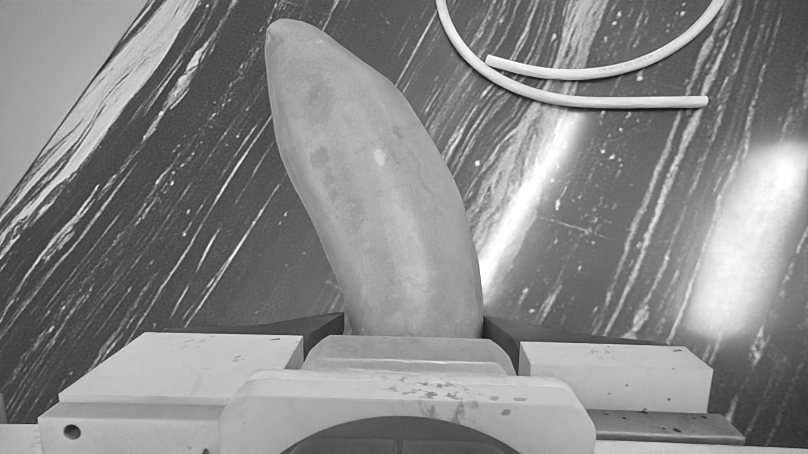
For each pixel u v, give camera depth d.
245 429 0.071
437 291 0.155
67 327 0.235
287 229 0.228
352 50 0.247
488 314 0.201
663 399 0.103
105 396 0.088
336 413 0.070
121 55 0.273
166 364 0.099
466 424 0.069
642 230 0.199
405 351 0.079
